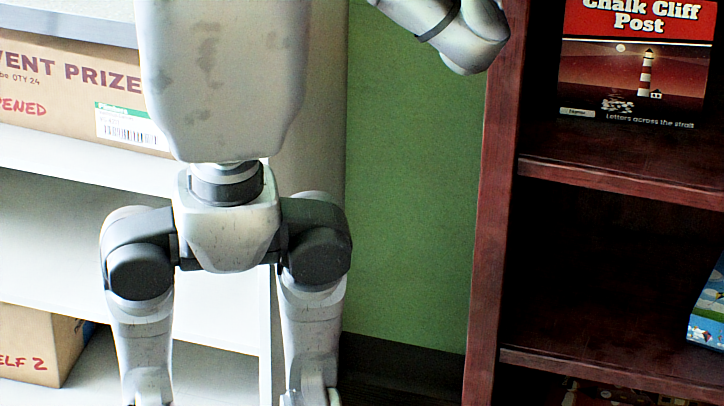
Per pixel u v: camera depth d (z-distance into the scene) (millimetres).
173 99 1921
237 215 2045
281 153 2290
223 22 1865
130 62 2314
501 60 2075
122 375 2259
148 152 2388
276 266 2217
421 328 2835
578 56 2192
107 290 2192
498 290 2281
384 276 2794
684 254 2537
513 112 2113
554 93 2295
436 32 1875
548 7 2409
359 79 2586
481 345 2344
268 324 2399
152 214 2102
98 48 2345
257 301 2537
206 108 1936
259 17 1870
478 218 2222
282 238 2108
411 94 2574
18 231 2671
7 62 2385
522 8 2025
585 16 2156
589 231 2582
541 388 2773
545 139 2199
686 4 2119
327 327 2241
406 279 2784
